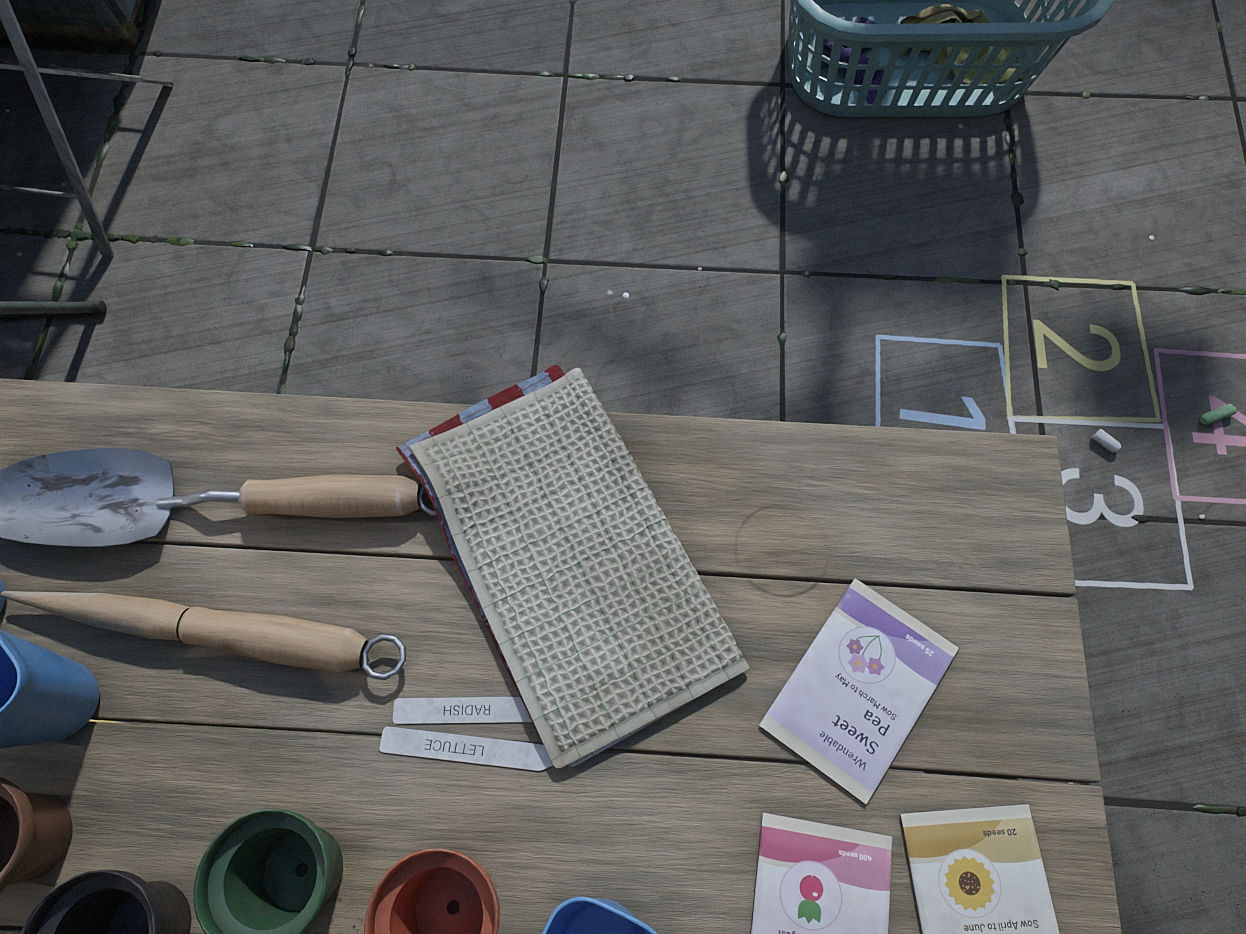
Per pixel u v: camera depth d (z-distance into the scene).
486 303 1.637
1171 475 1.510
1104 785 1.339
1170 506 1.493
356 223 1.703
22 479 0.613
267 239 1.689
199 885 0.474
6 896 0.531
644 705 0.555
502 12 1.888
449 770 0.554
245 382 1.583
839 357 1.594
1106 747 1.358
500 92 1.813
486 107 1.800
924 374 1.581
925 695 0.563
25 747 0.561
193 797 0.549
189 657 0.579
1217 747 1.357
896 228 1.692
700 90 1.812
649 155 1.756
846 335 1.610
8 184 1.736
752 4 1.892
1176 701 1.381
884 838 0.536
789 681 0.567
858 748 0.551
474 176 1.741
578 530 0.596
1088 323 1.616
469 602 0.591
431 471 0.591
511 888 0.530
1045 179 1.729
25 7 1.744
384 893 0.480
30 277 1.661
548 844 0.538
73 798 0.550
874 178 1.733
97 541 0.589
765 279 1.652
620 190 1.727
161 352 1.605
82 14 1.749
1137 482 1.508
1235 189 1.716
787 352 1.598
